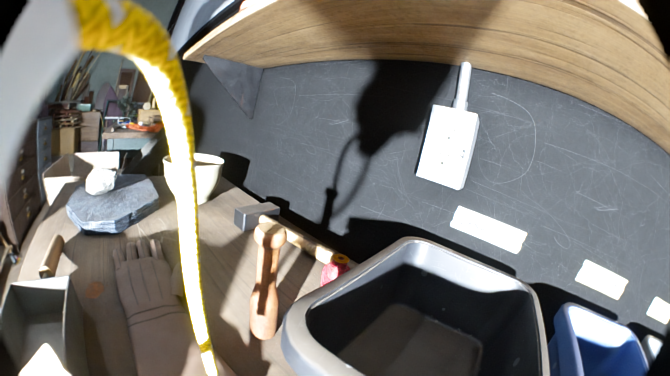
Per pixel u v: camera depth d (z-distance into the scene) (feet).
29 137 1.956
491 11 0.442
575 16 0.205
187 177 0.229
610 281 0.472
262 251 0.623
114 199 1.136
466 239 1.098
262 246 0.607
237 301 0.869
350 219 1.593
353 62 1.464
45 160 3.322
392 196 1.378
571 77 0.491
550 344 0.499
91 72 6.421
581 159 0.640
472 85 0.993
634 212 0.385
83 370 0.189
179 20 6.550
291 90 1.892
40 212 2.928
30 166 2.215
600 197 0.568
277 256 0.644
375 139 1.421
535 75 0.680
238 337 0.687
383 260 0.798
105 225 0.884
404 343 0.797
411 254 1.018
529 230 0.864
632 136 0.362
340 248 1.668
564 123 0.684
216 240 1.283
